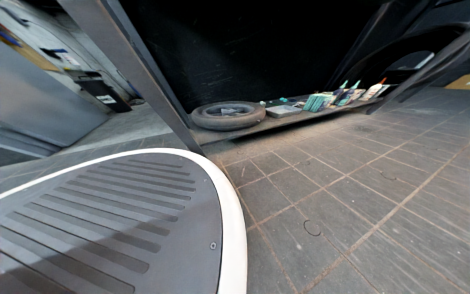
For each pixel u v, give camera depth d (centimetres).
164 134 84.1
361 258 24.0
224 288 9.0
